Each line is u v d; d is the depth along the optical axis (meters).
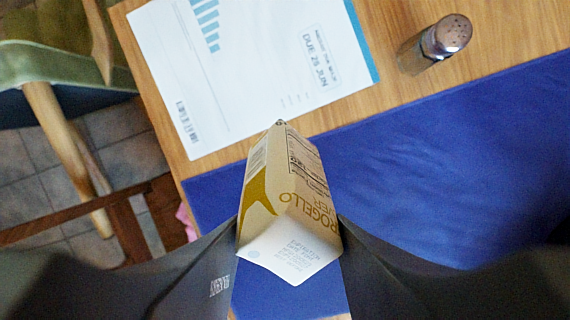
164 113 0.379
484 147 0.334
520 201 0.338
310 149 0.177
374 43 0.333
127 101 1.033
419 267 0.070
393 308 0.071
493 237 0.348
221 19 0.350
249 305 0.405
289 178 0.126
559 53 0.310
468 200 0.345
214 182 0.383
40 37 1.040
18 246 1.356
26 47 0.536
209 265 0.091
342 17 0.332
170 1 0.354
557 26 0.307
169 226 0.731
